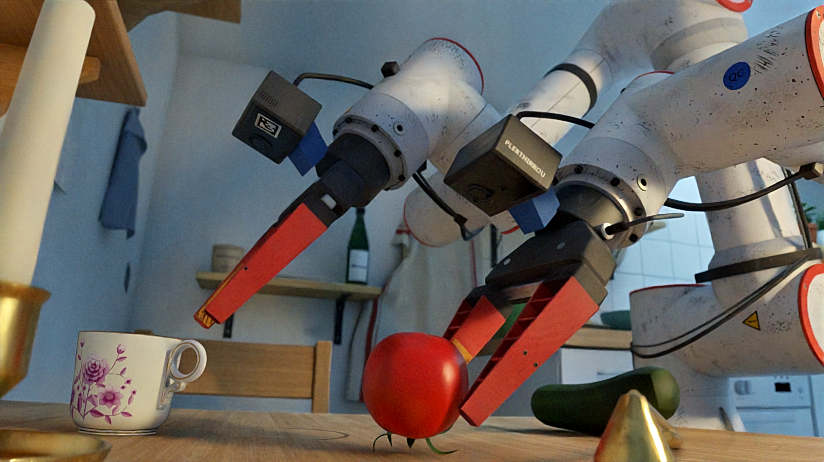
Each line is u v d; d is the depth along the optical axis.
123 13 0.903
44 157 0.172
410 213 0.601
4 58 0.540
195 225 1.537
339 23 1.645
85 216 0.982
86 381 0.296
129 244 1.338
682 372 0.628
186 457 0.229
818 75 0.274
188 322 1.459
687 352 0.619
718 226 0.587
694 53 0.604
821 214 2.385
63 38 0.183
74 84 0.187
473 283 1.706
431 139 0.447
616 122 0.383
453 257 1.744
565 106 0.661
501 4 1.648
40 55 0.177
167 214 1.521
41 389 0.847
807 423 1.272
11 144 0.167
